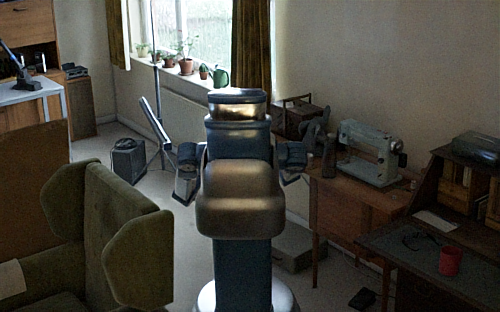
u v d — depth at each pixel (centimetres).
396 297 324.9
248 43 425.1
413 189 333.3
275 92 464.3
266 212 283.1
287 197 460.9
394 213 315.7
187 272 405.2
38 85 514.7
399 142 328.9
